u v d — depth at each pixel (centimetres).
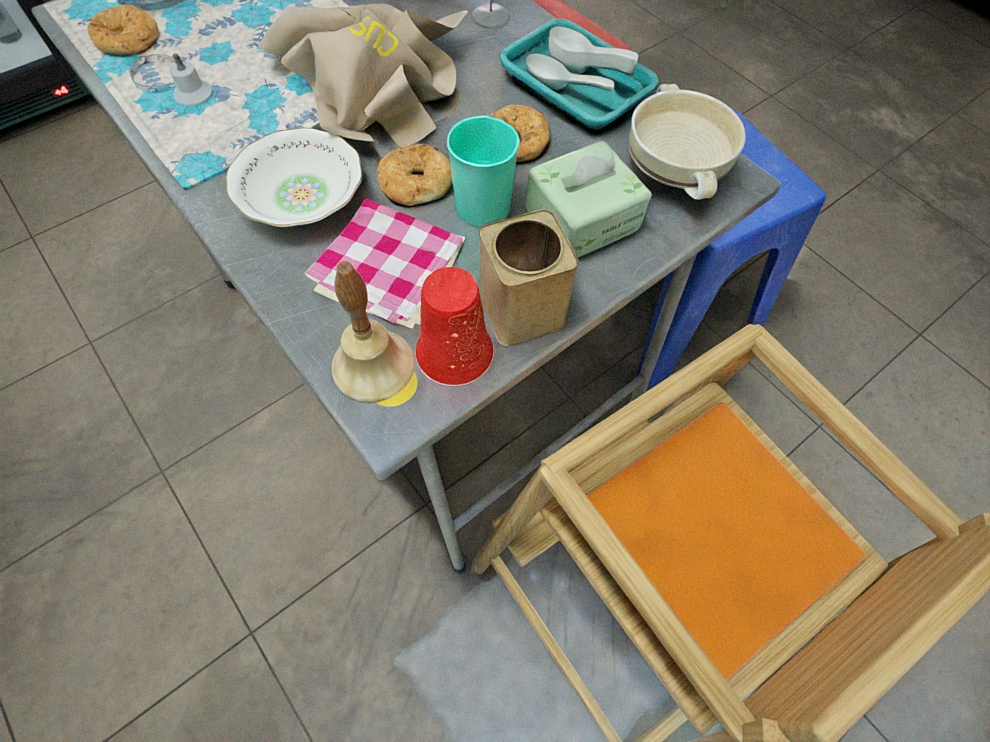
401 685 112.0
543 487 64.6
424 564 122.3
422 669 113.3
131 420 135.5
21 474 129.0
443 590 120.0
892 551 125.9
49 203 164.8
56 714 108.5
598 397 141.1
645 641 67.0
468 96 82.1
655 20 210.9
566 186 65.8
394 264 67.2
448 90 80.3
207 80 81.5
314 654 114.1
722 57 202.1
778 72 199.1
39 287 151.8
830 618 68.7
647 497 73.2
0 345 143.7
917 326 152.7
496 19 89.2
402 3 91.7
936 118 190.2
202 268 155.8
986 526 55.4
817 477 133.1
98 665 112.3
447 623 117.2
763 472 75.1
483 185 65.0
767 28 210.3
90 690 110.4
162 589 118.8
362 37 72.1
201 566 121.1
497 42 87.7
